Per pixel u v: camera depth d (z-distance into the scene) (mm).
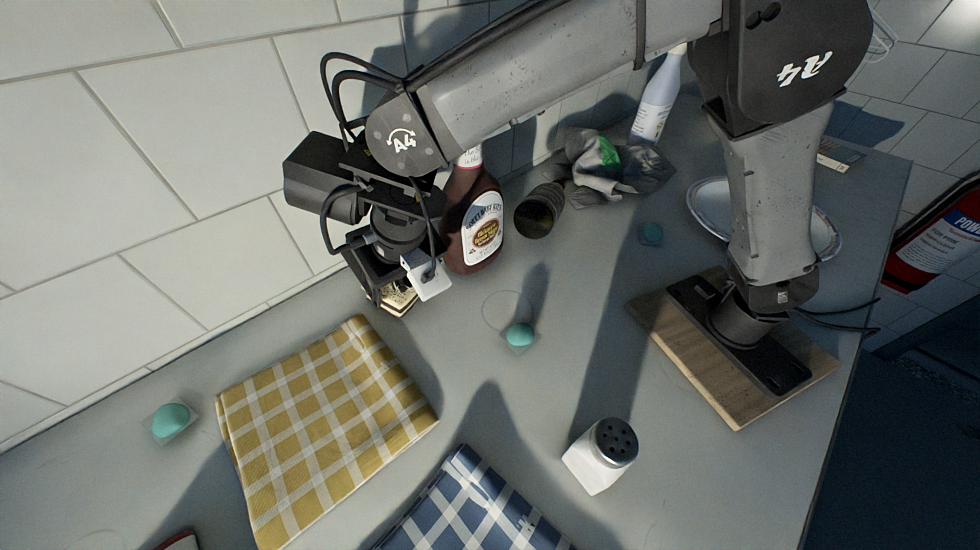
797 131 216
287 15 317
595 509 325
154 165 311
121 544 300
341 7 344
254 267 436
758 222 284
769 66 179
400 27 396
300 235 457
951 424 1249
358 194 281
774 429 378
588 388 409
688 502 330
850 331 470
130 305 360
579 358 436
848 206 677
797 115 198
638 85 909
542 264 552
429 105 226
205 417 378
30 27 224
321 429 368
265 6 303
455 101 215
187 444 359
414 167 263
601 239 596
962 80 939
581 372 423
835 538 1013
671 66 668
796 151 229
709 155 812
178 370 416
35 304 305
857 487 1106
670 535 312
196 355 431
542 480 342
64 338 335
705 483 341
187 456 351
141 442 359
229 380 409
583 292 512
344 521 316
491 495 322
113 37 252
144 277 355
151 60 273
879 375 1383
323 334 455
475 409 390
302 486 331
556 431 374
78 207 290
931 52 953
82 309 332
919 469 1144
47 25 229
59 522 310
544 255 566
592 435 285
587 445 300
